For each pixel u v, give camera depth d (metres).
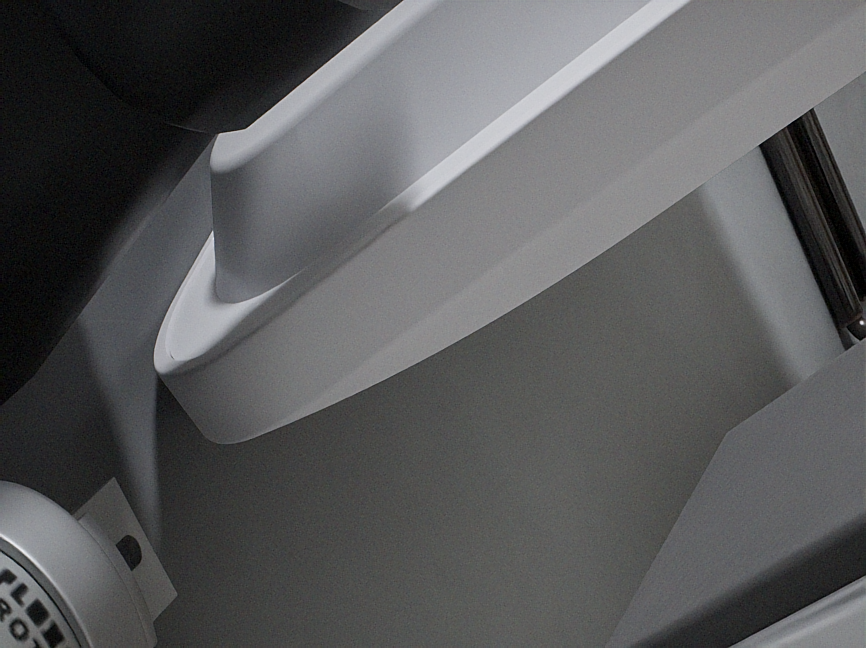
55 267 0.173
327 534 0.239
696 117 0.169
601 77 0.168
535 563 0.282
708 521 0.084
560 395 0.305
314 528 0.237
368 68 0.187
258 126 0.202
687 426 0.343
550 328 0.309
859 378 0.080
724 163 0.185
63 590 0.158
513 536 0.279
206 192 0.239
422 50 0.184
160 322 0.223
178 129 0.167
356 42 0.195
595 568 0.297
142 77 0.156
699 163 0.179
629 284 0.340
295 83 0.166
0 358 0.180
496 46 0.180
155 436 0.216
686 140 0.171
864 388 0.079
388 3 0.162
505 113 0.180
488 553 0.271
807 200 0.421
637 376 0.331
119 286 0.218
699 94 0.167
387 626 0.244
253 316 0.194
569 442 0.302
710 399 0.355
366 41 0.192
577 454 0.304
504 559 0.274
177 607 0.210
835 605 0.071
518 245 0.178
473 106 0.182
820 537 0.071
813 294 0.421
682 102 0.168
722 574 0.077
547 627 0.279
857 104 0.496
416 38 0.184
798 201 0.421
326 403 0.194
